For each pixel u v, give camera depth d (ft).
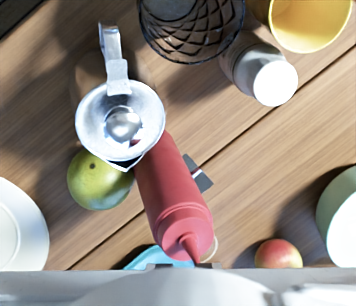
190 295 0.313
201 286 0.335
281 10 1.641
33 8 3.768
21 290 0.613
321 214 1.934
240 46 1.525
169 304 0.296
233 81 1.542
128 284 0.355
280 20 1.607
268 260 1.984
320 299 0.369
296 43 1.440
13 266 1.862
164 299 0.305
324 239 1.914
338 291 0.484
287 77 1.413
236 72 1.494
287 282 0.629
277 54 1.473
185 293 0.317
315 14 1.503
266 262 1.988
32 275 0.680
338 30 1.396
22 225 1.787
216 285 0.342
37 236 1.799
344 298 0.478
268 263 1.982
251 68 1.431
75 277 0.667
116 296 0.332
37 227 1.778
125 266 1.953
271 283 0.627
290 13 1.608
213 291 0.326
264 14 1.373
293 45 1.419
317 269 0.687
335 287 0.495
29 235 1.804
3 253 1.832
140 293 0.325
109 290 0.356
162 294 0.316
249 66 1.458
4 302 0.592
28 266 1.856
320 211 1.947
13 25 3.793
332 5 1.434
